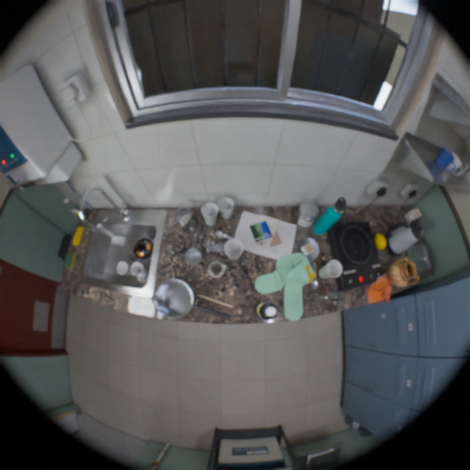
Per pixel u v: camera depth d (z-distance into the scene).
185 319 0.638
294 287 0.700
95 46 0.228
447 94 0.173
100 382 0.840
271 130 0.528
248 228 0.869
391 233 0.759
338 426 0.559
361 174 0.684
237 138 0.559
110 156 0.588
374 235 0.819
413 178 0.660
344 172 0.683
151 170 0.680
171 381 0.996
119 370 0.979
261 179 0.745
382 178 0.694
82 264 0.737
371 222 0.866
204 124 0.508
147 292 0.692
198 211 0.926
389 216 0.883
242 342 1.235
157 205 0.922
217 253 0.802
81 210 0.541
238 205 0.928
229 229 0.868
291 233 0.848
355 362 0.833
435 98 0.253
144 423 0.649
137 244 0.884
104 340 1.133
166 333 1.260
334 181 0.742
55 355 0.736
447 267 0.512
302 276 0.723
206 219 0.818
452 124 0.292
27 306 0.691
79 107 0.371
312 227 0.864
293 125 0.505
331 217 0.684
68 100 0.307
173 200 0.881
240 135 0.549
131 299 0.670
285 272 0.744
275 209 0.926
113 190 0.787
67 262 0.707
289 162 0.652
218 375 1.060
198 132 0.534
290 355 1.141
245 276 0.743
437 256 0.622
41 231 1.041
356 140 0.524
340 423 0.579
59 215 1.056
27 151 0.258
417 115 0.351
